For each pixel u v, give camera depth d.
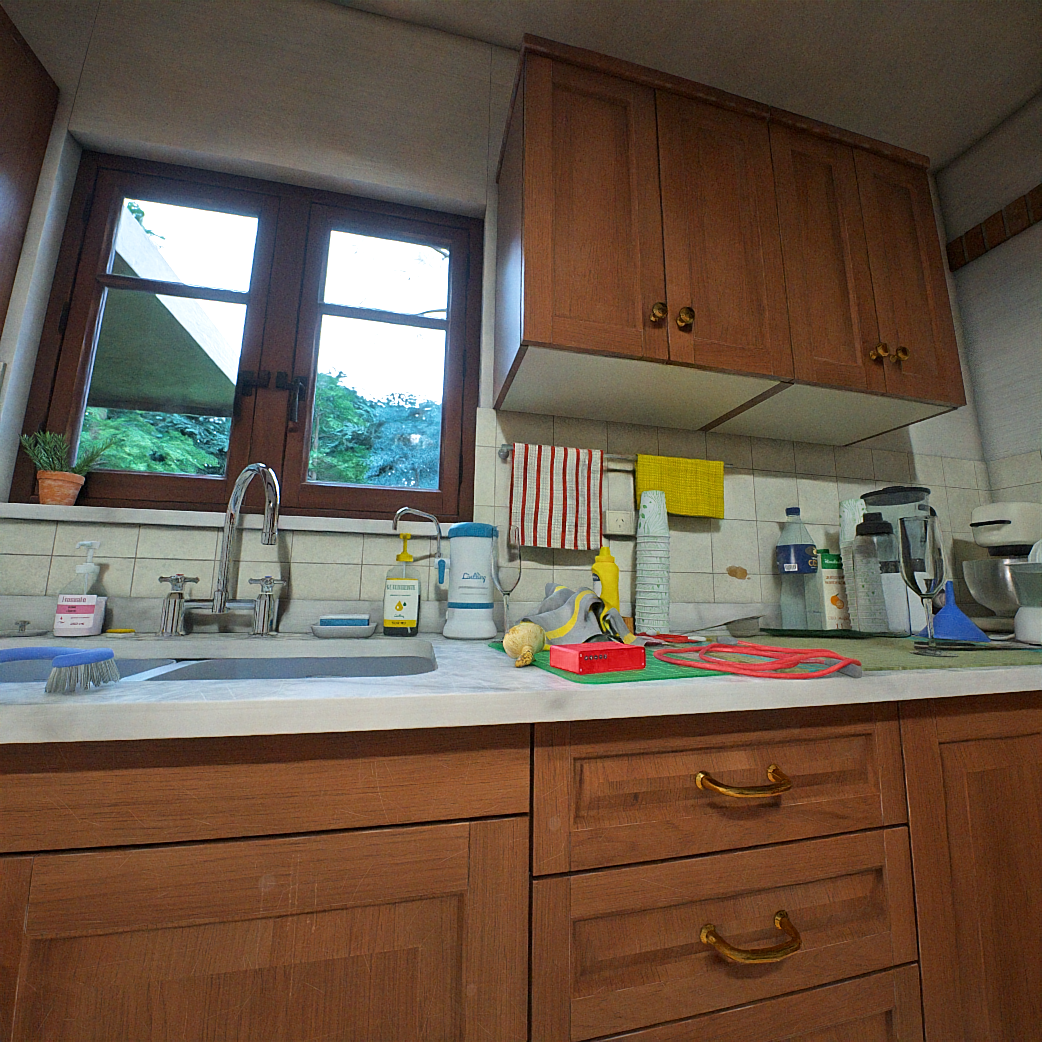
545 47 0.908
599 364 0.890
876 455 1.377
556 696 0.437
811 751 0.541
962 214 1.582
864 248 1.045
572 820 0.463
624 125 0.947
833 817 0.528
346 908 0.410
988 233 1.487
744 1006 0.473
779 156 1.028
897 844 0.542
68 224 1.015
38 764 0.370
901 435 1.425
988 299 1.500
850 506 1.117
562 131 0.906
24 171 0.931
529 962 0.441
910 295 1.058
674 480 1.125
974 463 1.471
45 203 0.965
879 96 1.409
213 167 1.102
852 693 0.513
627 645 0.566
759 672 0.513
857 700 0.513
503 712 0.423
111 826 0.375
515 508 1.019
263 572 0.948
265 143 1.098
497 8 1.215
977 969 0.546
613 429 1.185
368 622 0.895
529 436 1.129
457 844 0.434
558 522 1.037
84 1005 0.353
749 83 1.388
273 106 1.118
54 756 0.374
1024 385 1.398
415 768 0.436
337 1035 0.389
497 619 1.030
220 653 0.775
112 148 1.048
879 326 1.016
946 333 1.065
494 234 1.203
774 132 1.037
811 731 0.539
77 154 1.034
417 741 0.440
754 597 1.204
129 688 0.407
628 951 0.455
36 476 0.936
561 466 1.066
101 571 0.882
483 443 1.099
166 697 0.378
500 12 1.223
